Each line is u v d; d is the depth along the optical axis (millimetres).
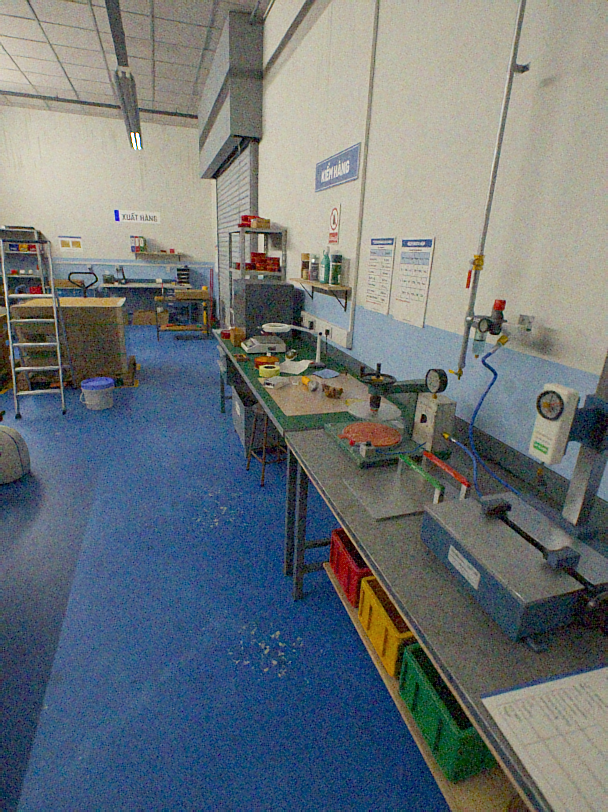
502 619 926
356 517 1305
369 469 1599
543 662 859
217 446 3712
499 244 1617
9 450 2971
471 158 1727
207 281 9878
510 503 1207
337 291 3108
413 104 2077
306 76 3416
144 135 8609
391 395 2426
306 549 2258
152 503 2856
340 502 1380
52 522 2623
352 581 1848
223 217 7368
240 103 4691
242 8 4366
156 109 7713
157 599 2084
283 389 2469
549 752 698
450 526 1093
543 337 1458
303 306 3864
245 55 4561
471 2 1671
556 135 1362
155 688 1665
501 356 1644
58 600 2055
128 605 2043
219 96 5281
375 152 2455
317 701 1641
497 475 1593
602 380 994
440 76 1875
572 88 1300
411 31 2054
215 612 2023
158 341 7671
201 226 9463
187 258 9591
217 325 8832
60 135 8211
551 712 760
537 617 890
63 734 1497
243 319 4284
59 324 4832
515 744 708
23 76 6420
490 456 1709
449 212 1877
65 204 8592
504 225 1588
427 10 1930
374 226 2523
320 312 3465
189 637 1888
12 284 8766
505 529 1090
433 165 1962
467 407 1849
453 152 1827
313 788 1375
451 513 1149
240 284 3795
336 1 2809
